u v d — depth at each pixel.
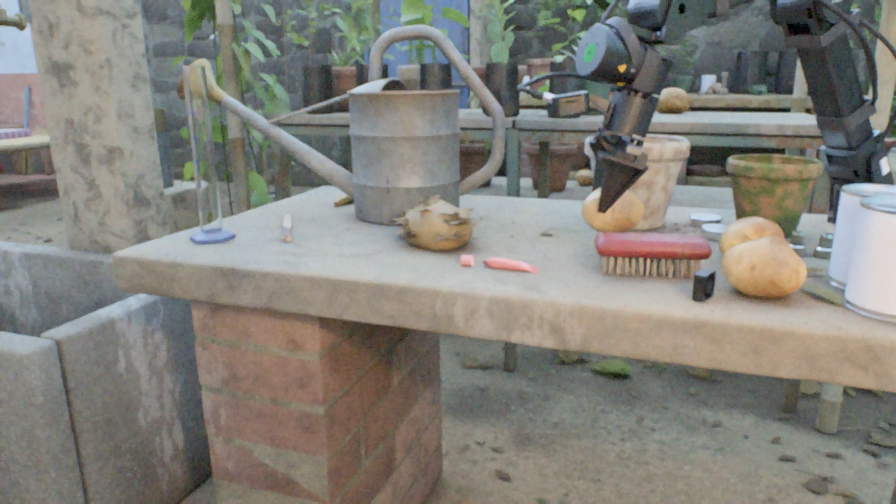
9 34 5.688
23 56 5.700
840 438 1.564
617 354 0.672
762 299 0.678
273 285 0.799
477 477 1.422
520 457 1.492
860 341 0.590
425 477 1.313
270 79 1.934
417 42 1.995
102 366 1.124
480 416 1.676
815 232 0.961
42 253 1.551
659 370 1.891
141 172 1.533
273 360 0.894
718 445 1.536
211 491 1.380
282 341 0.880
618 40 0.738
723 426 1.620
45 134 5.355
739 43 3.844
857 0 3.596
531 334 0.697
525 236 0.946
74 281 1.535
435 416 1.352
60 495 1.063
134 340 1.187
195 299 0.847
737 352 0.631
